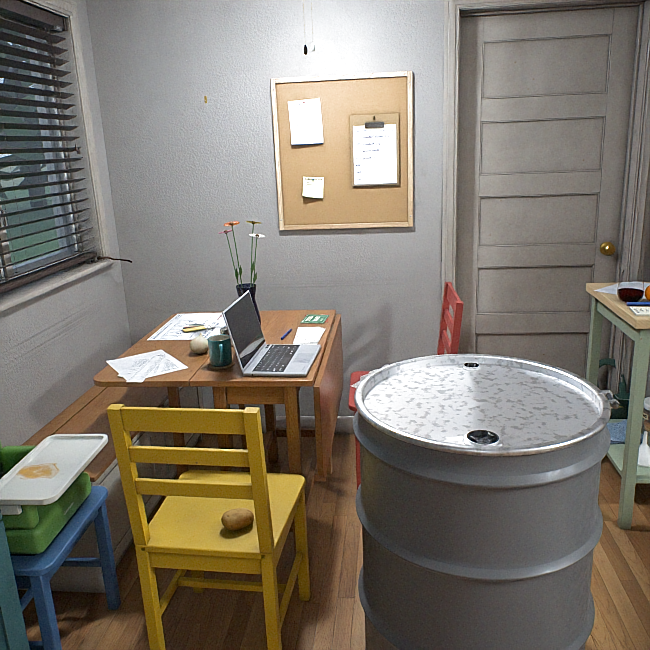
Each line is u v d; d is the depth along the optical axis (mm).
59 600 2204
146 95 3002
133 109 3027
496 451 1318
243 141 3016
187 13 2882
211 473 2104
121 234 3206
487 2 2735
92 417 2581
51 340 2587
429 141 2930
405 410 1592
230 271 3202
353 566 2315
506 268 3174
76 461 1833
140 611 2134
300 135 2964
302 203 3055
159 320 3315
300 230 3107
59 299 2653
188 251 3195
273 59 2900
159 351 2448
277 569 2316
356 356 3259
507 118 2969
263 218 3109
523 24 2853
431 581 1467
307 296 3197
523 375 1791
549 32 2851
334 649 1938
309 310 2957
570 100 2920
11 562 1577
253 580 2263
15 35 2392
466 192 3081
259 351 2336
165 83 2978
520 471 1340
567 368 3285
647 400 2772
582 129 2958
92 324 2940
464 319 3258
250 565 1706
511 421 1505
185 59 2939
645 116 2799
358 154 2949
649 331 2237
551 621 1477
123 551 2344
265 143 3008
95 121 2994
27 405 2413
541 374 1792
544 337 3252
